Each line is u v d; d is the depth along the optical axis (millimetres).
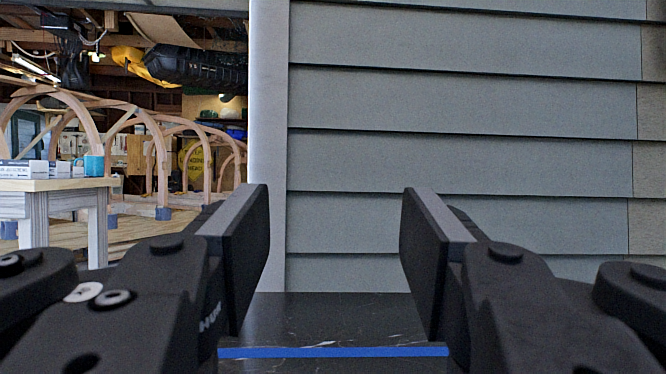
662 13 919
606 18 910
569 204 942
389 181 885
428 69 874
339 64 854
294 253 888
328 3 858
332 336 401
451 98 892
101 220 1592
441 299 68
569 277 950
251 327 418
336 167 875
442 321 67
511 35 896
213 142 5843
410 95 883
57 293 50
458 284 59
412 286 86
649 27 932
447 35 881
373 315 463
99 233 1579
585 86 926
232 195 86
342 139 879
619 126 929
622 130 930
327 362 346
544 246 930
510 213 926
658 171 951
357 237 888
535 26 903
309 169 869
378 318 454
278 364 340
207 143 4252
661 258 976
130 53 4612
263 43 822
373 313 470
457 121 891
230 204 80
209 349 61
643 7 915
